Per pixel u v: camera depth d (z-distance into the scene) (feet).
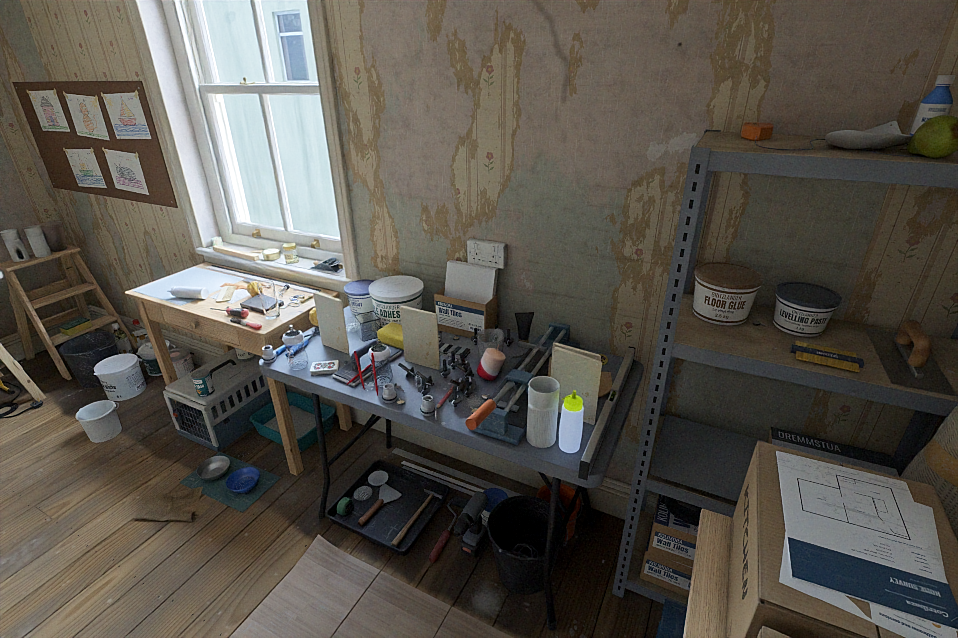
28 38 8.595
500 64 5.067
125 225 9.622
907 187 3.979
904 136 3.155
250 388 8.405
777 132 4.229
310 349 5.946
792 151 3.366
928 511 2.830
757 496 2.997
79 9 7.674
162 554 6.374
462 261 6.295
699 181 3.579
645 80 4.527
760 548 2.642
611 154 4.930
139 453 8.059
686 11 4.175
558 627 5.476
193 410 8.638
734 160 3.431
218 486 7.386
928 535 2.687
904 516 2.791
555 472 4.227
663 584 5.495
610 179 5.035
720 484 4.695
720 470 4.855
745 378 5.235
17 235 9.530
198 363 10.380
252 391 8.457
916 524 2.741
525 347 5.753
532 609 5.662
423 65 5.454
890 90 3.788
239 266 8.400
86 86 8.358
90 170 9.355
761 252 4.669
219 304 7.114
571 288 5.744
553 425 4.297
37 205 10.480
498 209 5.758
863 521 2.767
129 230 9.629
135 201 9.124
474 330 5.879
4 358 8.766
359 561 6.235
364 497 7.154
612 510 6.757
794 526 2.746
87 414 8.412
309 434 8.005
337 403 8.259
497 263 5.929
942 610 2.311
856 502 2.886
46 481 7.534
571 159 5.133
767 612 2.400
